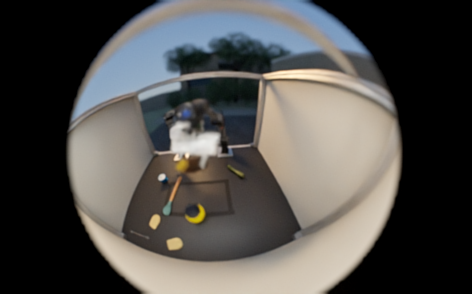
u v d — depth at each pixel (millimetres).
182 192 601
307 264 53
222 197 597
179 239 338
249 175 756
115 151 368
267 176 745
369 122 88
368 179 87
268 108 738
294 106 449
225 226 444
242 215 500
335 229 111
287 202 551
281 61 2699
